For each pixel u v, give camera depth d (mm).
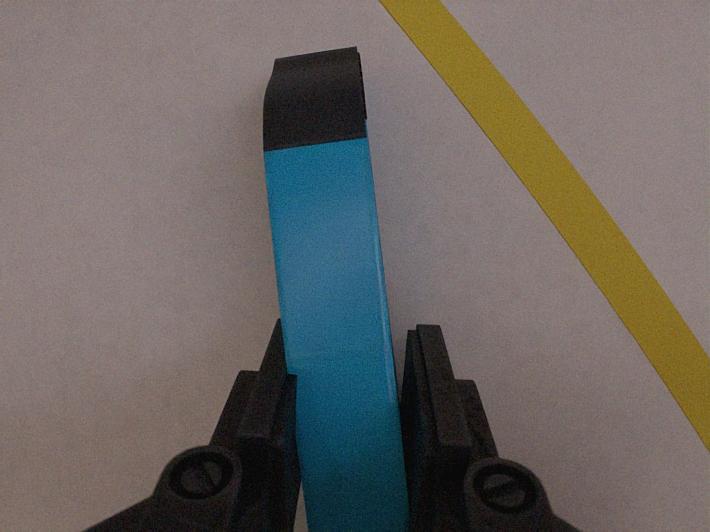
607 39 126
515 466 70
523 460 118
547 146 124
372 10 132
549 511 62
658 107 123
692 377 115
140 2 139
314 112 92
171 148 134
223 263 129
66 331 132
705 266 118
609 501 115
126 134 135
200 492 65
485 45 128
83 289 132
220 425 85
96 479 127
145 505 67
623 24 125
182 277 130
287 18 134
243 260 129
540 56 127
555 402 118
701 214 119
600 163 123
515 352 120
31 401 131
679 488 113
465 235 124
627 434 116
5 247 136
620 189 122
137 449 127
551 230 122
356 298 88
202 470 70
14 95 141
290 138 90
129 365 129
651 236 120
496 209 124
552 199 123
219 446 72
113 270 132
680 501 113
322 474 88
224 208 131
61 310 132
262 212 130
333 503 88
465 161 126
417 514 79
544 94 126
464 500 65
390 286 125
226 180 131
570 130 124
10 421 131
